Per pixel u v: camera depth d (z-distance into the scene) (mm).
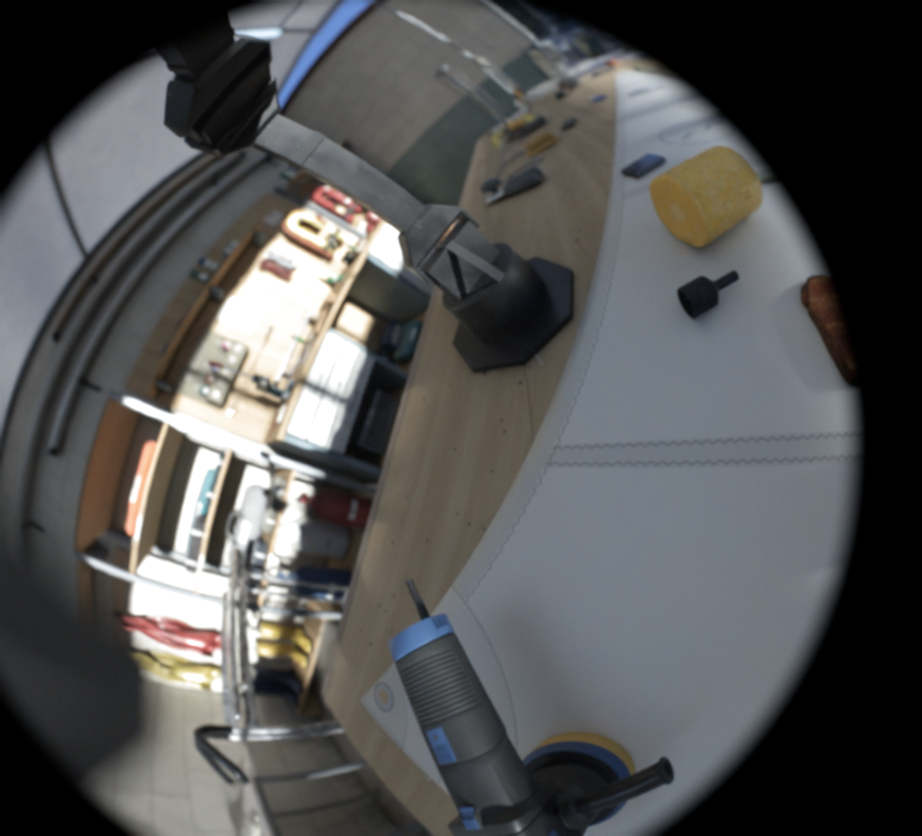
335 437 1495
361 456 2088
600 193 226
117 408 914
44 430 788
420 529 347
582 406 219
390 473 452
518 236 373
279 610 1266
